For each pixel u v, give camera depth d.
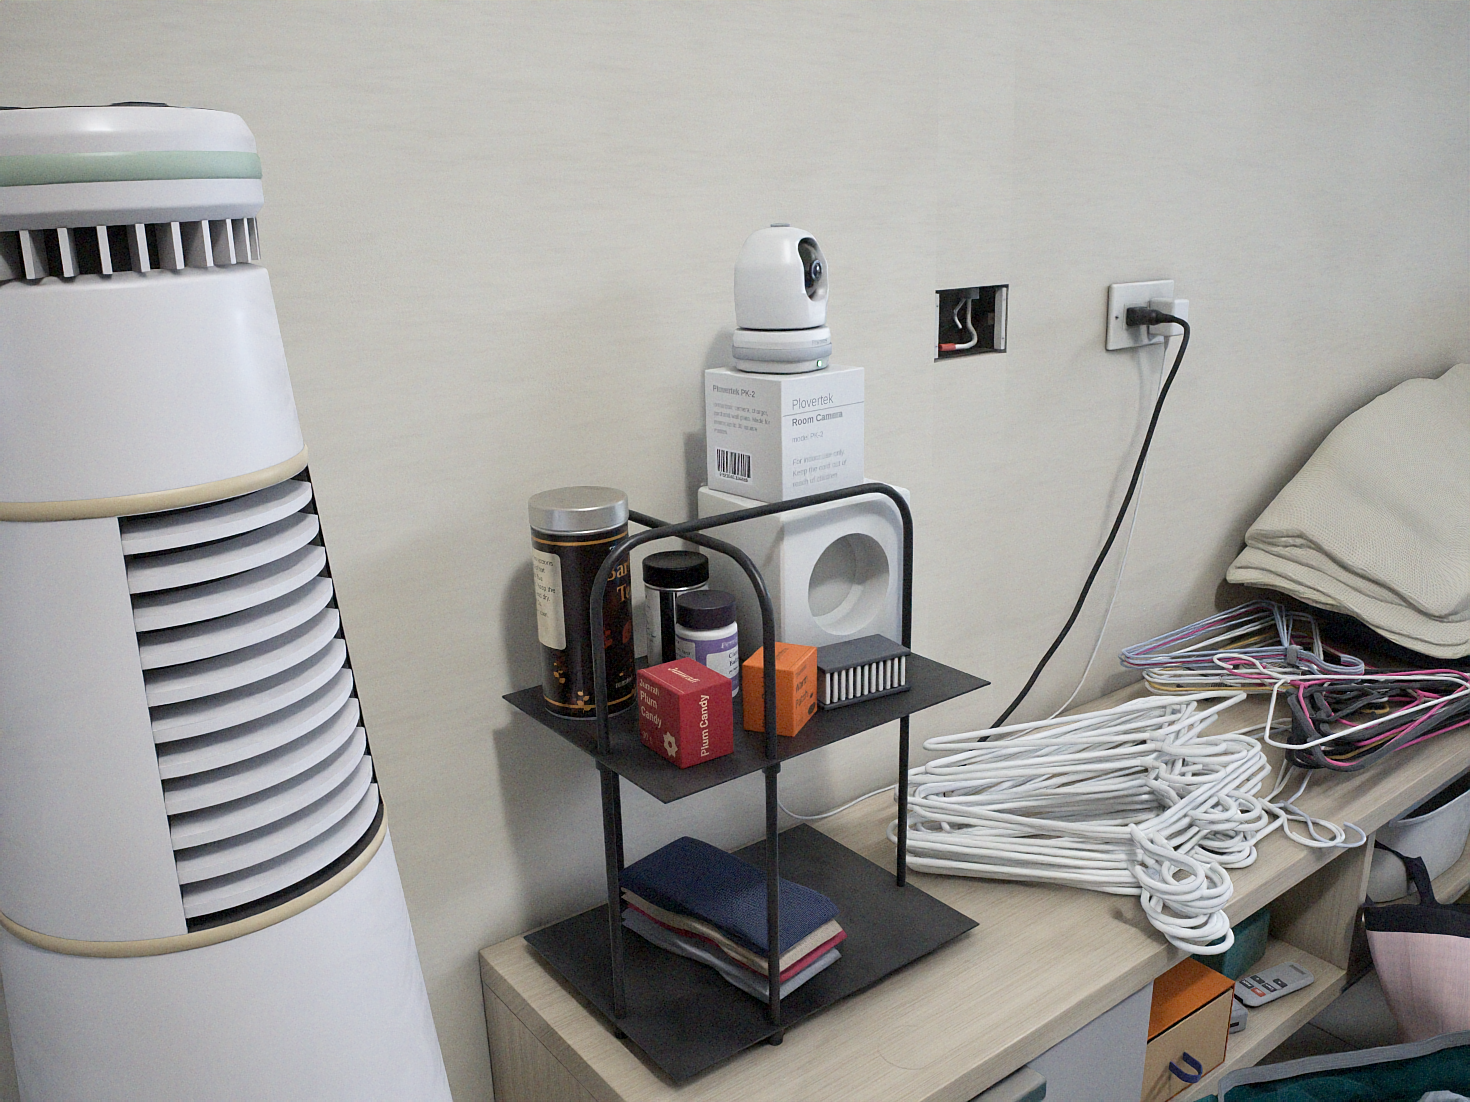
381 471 0.910
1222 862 1.138
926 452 1.257
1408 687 1.387
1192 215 1.447
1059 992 0.977
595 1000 0.958
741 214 1.054
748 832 1.222
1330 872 1.364
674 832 1.163
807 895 1.005
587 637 0.908
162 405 0.478
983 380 1.285
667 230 1.013
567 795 1.078
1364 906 1.315
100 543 0.476
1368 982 1.677
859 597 1.053
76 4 0.722
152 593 0.514
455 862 1.023
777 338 0.958
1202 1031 1.187
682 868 1.050
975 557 1.340
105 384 0.467
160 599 0.499
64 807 0.497
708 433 1.021
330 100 0.827
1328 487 1.624
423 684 0.969
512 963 1.035
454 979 1.048
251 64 0.791
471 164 0.899
